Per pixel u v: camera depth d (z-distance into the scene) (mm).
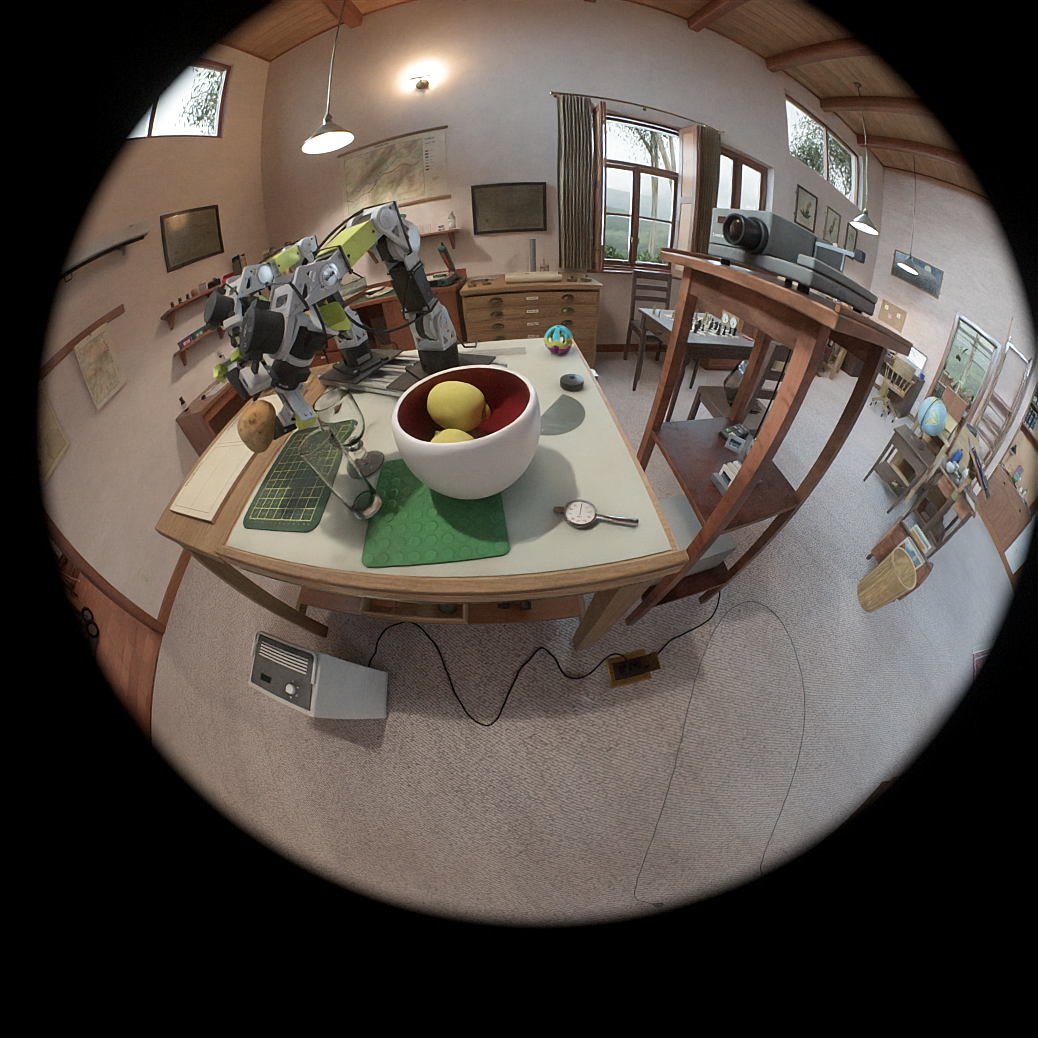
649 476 1597
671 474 1600
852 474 1399
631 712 645
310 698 336
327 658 471
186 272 755
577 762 498
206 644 457
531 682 774
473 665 821
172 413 848
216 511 313
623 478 434
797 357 281
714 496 581
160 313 606
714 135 1426
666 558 307
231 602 739
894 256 1543
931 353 1341
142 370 526
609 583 305
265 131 783
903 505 999
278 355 241
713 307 2382
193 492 332
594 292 1940
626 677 764
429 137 1470
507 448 306
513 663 836
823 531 1102
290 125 891
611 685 745
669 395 711
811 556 1005
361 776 324
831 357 2883
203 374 1163
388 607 795
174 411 868
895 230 1271
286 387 295
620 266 2599
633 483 425
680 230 2185
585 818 284
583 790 394
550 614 819
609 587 316
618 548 338
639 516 376
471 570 317
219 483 370
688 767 398
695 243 2207
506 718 652
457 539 348
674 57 868
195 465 418
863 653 440
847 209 1617
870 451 1568
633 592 401
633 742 541
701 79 1010
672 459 686
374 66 765
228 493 359
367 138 1325
